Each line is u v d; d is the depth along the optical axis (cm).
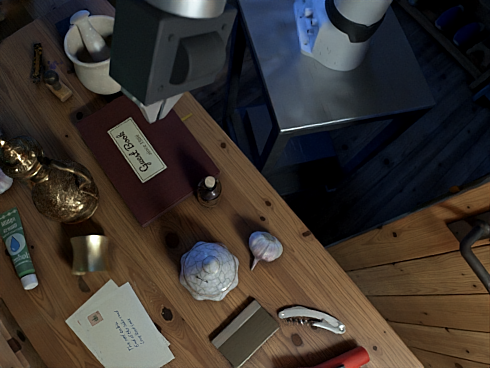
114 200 63.9
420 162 166.6
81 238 56.1
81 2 74.6
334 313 61.7
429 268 68.5
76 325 57.7
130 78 29.0
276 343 59.7
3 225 60.7
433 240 62.7
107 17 60.0
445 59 184.7
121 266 61.0
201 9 25.5
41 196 53.2
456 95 178.9
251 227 64.5
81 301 58.9
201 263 53.3
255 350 58.1
